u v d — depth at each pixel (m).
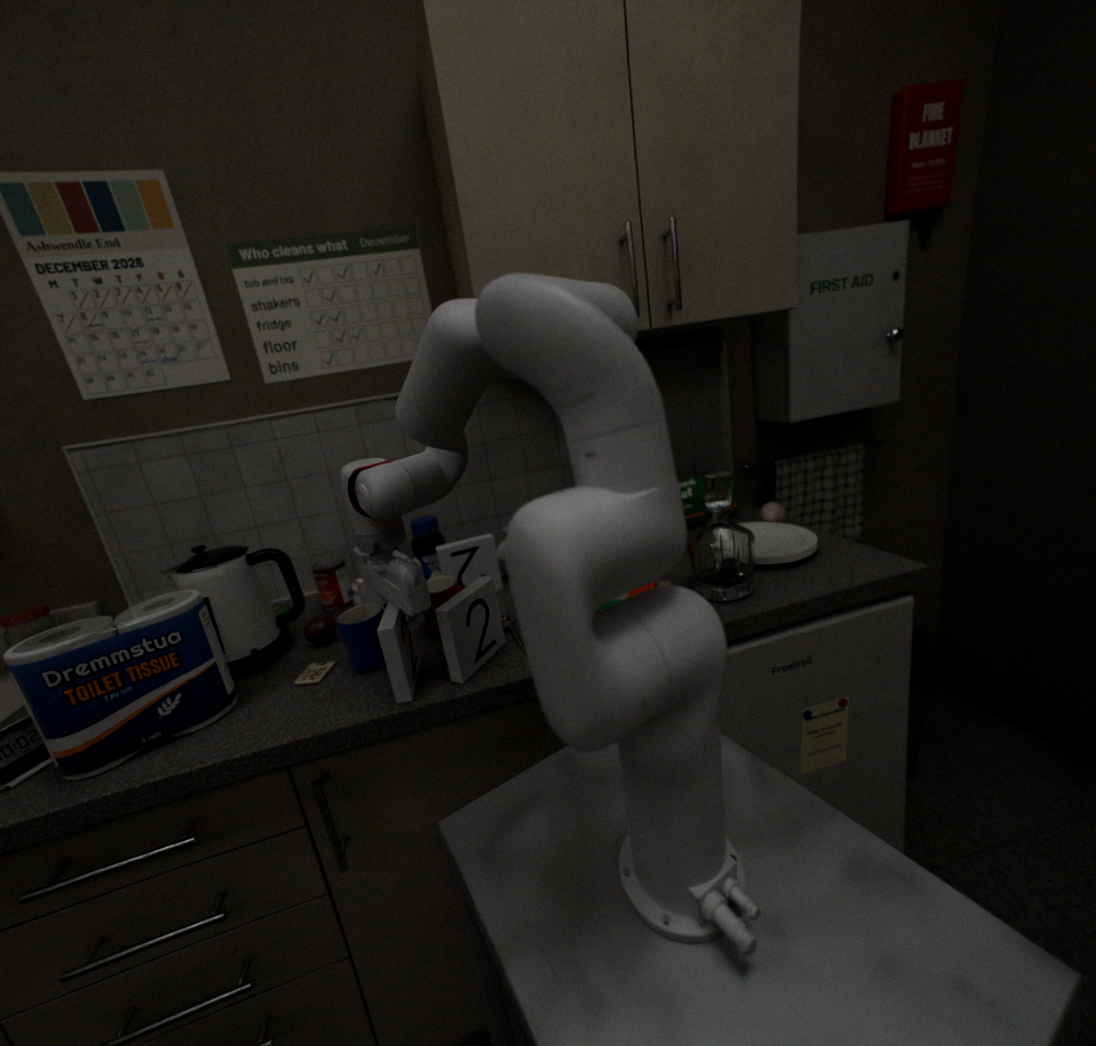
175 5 0.960
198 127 1.004
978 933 0.421
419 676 0.801
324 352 1.144
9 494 1.073
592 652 0.336
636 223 0.947
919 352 1.513
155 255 1.032
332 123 1.050
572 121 0.882
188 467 1.128
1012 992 0.386
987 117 1.381
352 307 1.136
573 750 0.684
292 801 0.755
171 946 0.764
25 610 1.073
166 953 0.765
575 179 0.904
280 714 0.758
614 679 0.348
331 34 1.018
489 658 0.822
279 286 1.094
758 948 0.428
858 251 1.227
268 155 1.038
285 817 0.759
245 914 0.781
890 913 0.440
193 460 1.127
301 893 0.795
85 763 0.680
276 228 1.069
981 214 1.426
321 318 1.127
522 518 0.355
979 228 1.436
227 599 0.877
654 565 0.371
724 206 0.977
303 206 1.071
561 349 0.352
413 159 1.097
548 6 0.835
